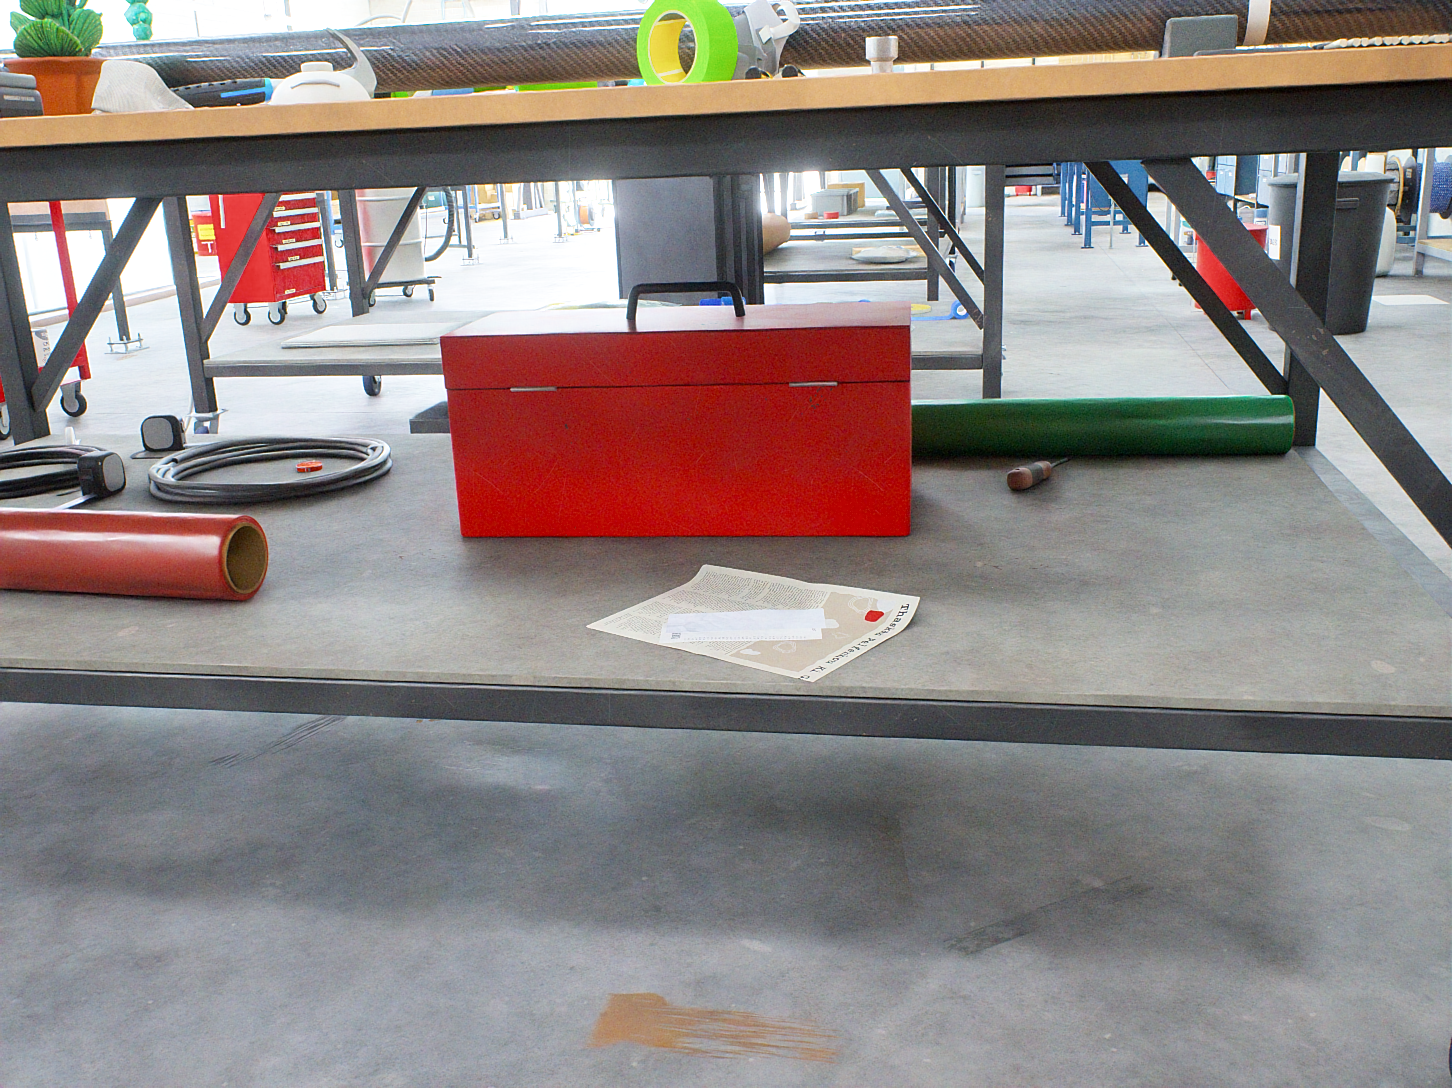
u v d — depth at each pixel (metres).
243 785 2.003
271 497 2.075
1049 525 1.773
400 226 4.983
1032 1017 1.402
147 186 1.265
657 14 1.587
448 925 1.616
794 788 1.920
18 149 1.279
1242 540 1.674
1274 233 5.770
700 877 1.698
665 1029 1.408
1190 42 1.656
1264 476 1.971
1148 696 1.231
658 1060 1.361
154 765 2.083
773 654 1.366
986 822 1.803
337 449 2.396
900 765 1.977
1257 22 1.676
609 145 1.175
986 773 1.941
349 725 2.200
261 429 4.685
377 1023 1.438
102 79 1.451
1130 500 1.875
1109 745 1.249
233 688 1.408
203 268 12.213
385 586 1.638
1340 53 1.023
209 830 1.872
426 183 1.215
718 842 1.781
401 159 1.212
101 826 1.896
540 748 2.084
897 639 1.394
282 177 1.238
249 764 2.072
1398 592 1.468
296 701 1.398
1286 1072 1.305
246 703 1.410
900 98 1.090
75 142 1.232
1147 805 1.830
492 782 1.978
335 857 1.785
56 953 1.592
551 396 1.758
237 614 1.559
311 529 1.906
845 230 13.608
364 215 8.320
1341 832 1.739
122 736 2.195
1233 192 13.106
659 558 1.703
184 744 2.154
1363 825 1.754
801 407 1.718
